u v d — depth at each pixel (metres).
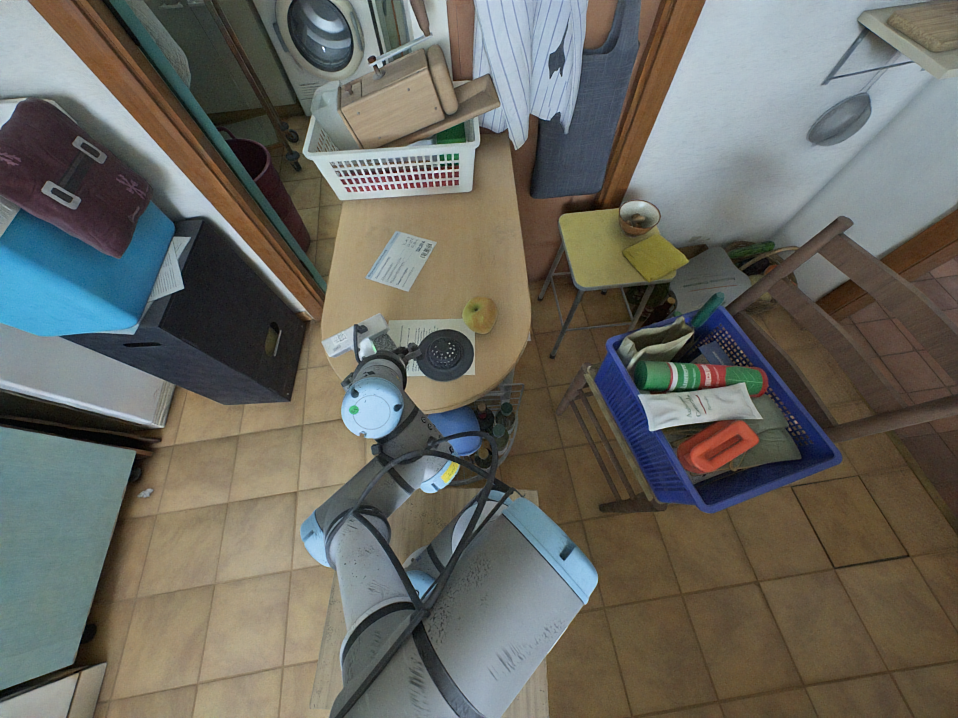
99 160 0.760
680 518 1.205
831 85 0.997
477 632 0.190
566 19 0.761
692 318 0.811
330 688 0.512
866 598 1.092
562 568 0.202
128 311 0.837
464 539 0.226
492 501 0.413
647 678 1.025
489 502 0.411
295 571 1.175
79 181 0.719
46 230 0.687
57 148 0.699
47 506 0.990
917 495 1.214
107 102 0.781
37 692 0.916
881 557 1.138
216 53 1.959
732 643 1.054
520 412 1.390
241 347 1.155
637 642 1.062
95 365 1.168
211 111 2.202
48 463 1.006
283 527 1.235
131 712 1.034
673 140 1.073
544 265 1.570
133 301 0.852
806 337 1.493
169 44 0.854
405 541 0.593
